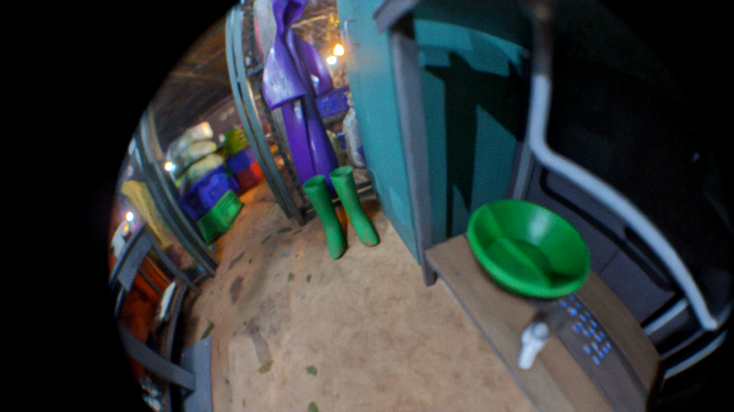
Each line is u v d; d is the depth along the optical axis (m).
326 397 0.431
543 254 0.471
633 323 0.273
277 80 0.373
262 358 0.498
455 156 0.487
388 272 0.756
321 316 0.633
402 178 0.495
